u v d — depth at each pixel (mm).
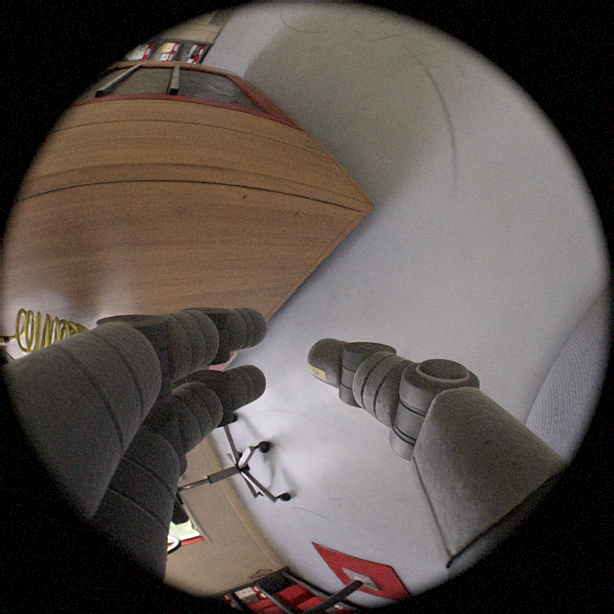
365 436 539
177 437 62
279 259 413
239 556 1338
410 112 333
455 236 339
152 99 230
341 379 104
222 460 1779
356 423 559
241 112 336
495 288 297
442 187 336
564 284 193
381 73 340
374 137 413
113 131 147
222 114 291
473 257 320
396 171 397
